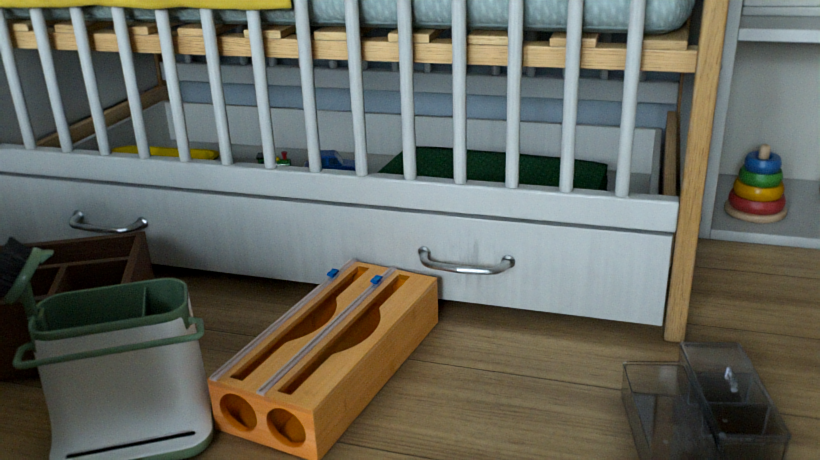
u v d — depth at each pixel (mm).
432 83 1737
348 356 987
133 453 918
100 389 913
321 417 915
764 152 1418
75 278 1159
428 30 1109
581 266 1127
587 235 1104
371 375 1018
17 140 1525
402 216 1179
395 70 1755
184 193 1281
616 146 1616
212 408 974
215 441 969
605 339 1143
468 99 1781
